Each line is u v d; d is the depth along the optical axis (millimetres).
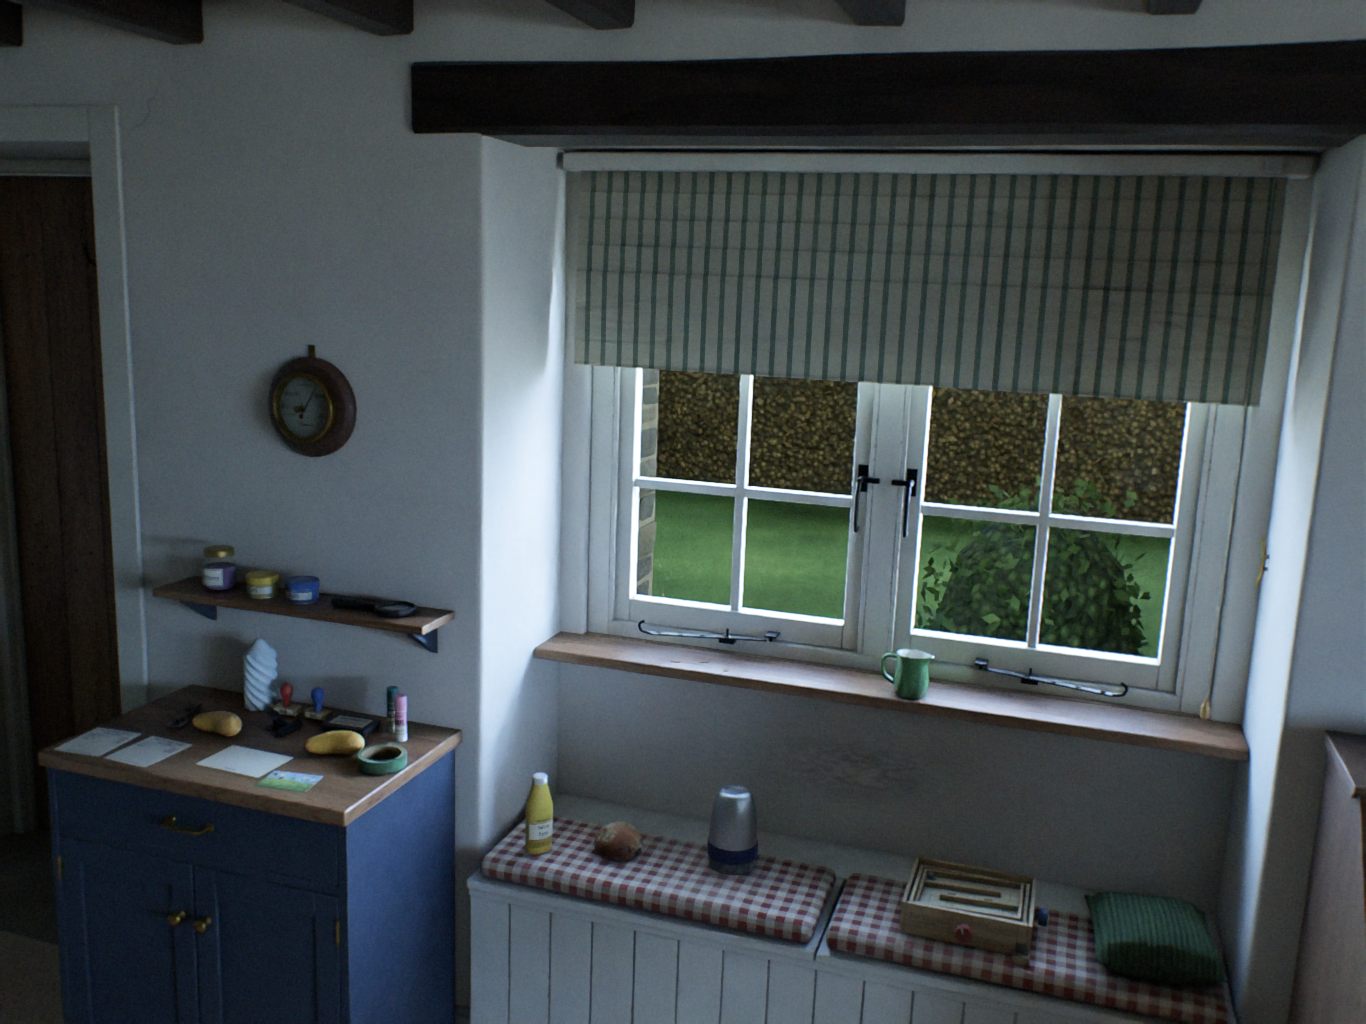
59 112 2590
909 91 2034
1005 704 2484
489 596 2512
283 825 2213
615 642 2804
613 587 2844
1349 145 1935
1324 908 1899
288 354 2526
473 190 2328
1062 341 2352
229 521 2648
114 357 2655
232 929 2304
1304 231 2240
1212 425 2366
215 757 2354
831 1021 2332
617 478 2800
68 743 2396
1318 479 1945
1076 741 2536
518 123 2266
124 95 2546
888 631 2647
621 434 2785
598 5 2022
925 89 2025
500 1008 2578
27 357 3358
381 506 2516
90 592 3431
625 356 2648
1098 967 2200
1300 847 2048
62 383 3334
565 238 2703
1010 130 2003
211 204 2523
